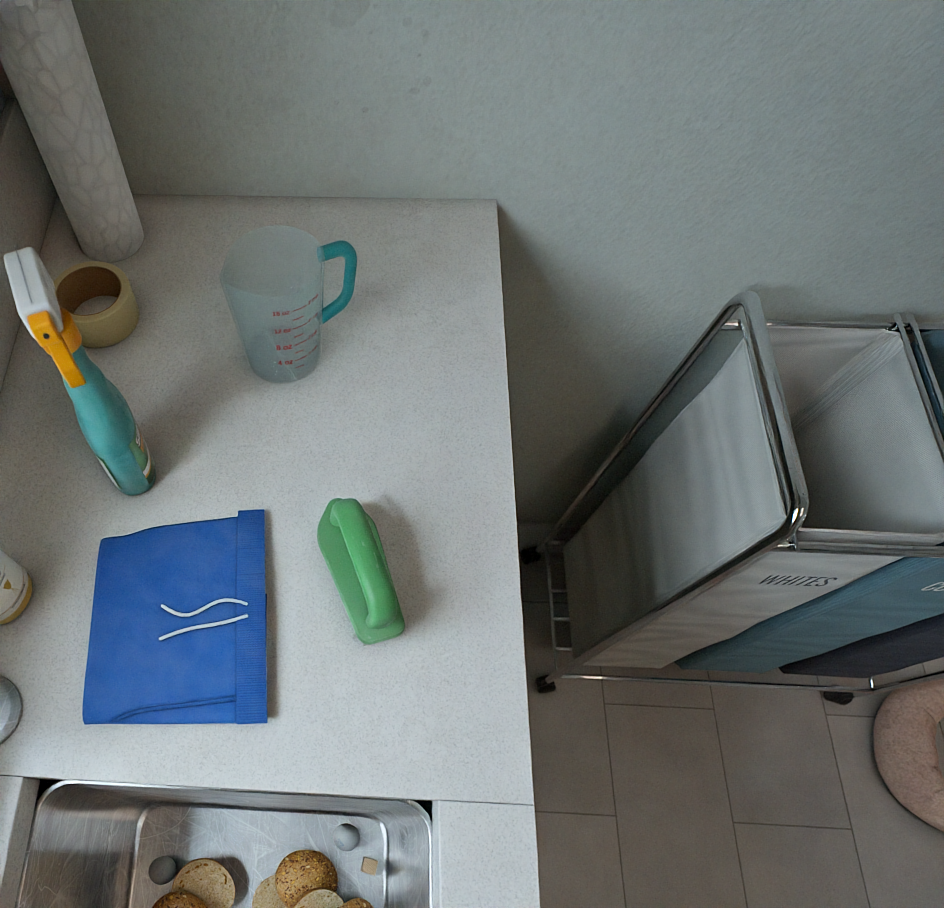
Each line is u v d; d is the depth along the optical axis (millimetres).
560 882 1299
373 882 735
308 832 756
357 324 643
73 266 631
